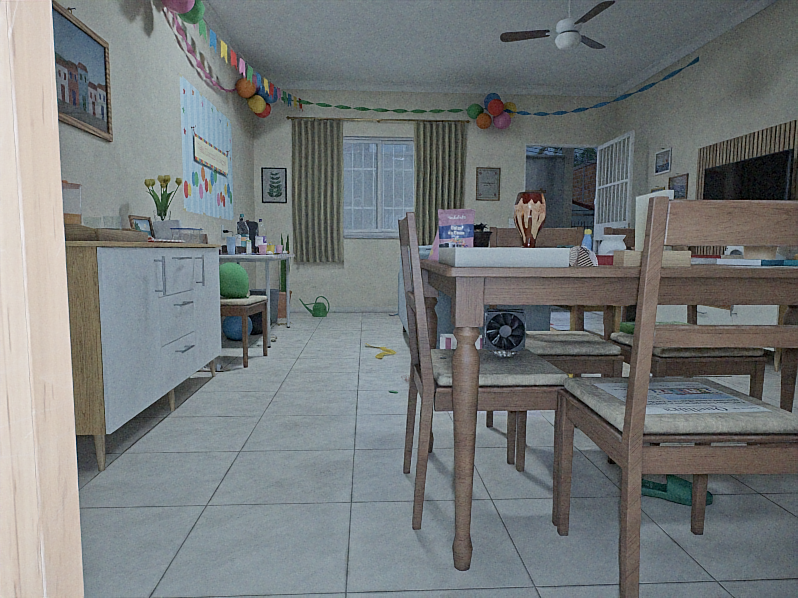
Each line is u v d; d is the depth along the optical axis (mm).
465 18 4621
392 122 6510
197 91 4301
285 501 1709
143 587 1273
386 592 1260
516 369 1582
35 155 98
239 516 1612
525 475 1917
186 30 4040
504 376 1518
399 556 1408
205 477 1883
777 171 3860
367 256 6655
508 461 2014
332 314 6522
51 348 103
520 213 1949
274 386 3123
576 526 1566
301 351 4183
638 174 6141
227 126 5232
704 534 1527
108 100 2783
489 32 4916
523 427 1932
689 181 5172
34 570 95
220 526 1553
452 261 1301
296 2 4340
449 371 1551
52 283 103
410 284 1856
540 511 1655
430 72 6043
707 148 4849
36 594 95
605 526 1567
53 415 104
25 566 92
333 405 2754
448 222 1799
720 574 1339
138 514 1620
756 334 1050
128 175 3055
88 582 1290
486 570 1349
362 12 4516
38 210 99
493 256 1256
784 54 3999
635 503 1090
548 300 1300
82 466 1970
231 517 1606
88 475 1893
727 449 1099
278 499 1722
